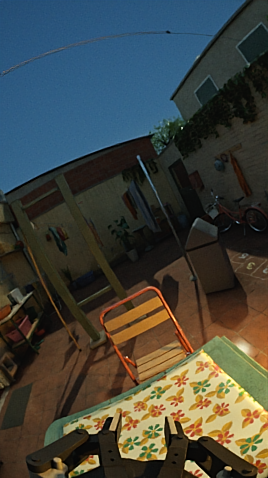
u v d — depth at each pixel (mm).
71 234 5079
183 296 2360
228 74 4484
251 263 2282
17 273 3772
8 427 979
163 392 475
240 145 2647
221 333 1492
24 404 1327
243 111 2168
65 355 2116
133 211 4132
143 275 3730
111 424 109
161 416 395
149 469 59
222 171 3415
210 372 479
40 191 4787
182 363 564
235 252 2793
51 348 2419
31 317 3071
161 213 5865
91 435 91
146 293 2920
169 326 1917
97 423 417
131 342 1916
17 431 942
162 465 63
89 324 2083
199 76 5495
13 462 569
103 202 5276
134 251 4925
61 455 57
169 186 5853
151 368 938
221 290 2089
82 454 75
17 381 1788
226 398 374
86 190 5080
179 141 4014
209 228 1983
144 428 370
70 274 5016
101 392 1343
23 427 1001
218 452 73
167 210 5916
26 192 4643
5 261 3452
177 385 482
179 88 6790
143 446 314
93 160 5185
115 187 5336
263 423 262
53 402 1325
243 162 2816
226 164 3208
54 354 2224
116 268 5198
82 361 1881
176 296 2437
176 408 406
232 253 2813
